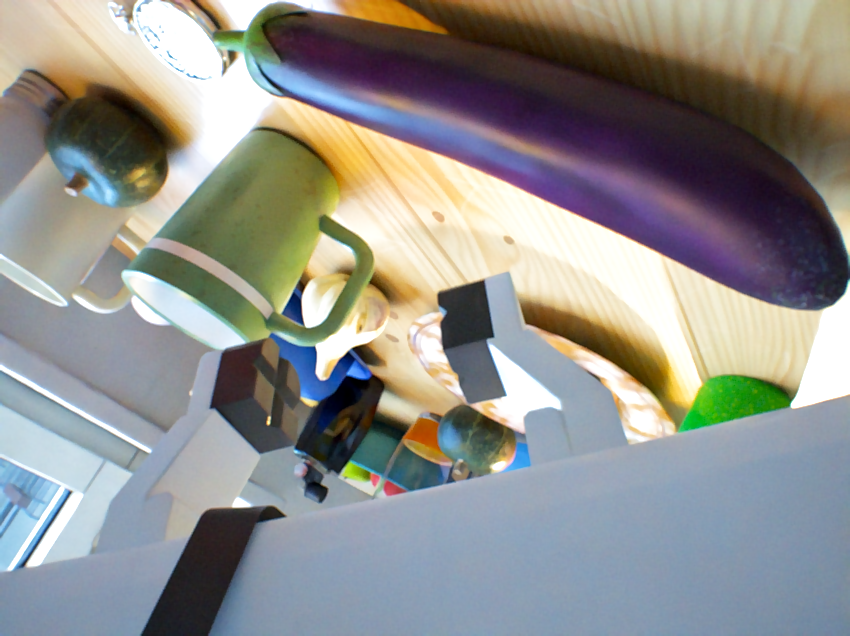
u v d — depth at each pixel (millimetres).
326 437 582
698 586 63
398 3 211
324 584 76
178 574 81
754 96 181
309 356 513
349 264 417
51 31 326
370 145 291
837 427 69
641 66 190
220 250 279
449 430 535
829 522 63
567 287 321
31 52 356
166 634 74
